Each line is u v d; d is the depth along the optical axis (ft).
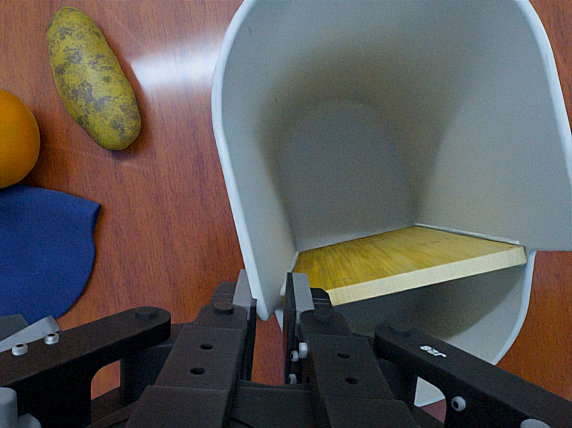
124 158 1.101
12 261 1.109
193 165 1.092
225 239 1.092
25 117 0.989
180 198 1.096
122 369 0.356
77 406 0.299
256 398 0.268
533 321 1.057
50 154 1.111
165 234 1.100
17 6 1.106
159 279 1.104
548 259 1.051
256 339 1.095
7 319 0.413
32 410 0.272
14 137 0.957
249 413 0.254
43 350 0.297
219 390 0.227
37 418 0.279
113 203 1.105
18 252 1.106
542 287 1.053
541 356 1.058
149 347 0.348
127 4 1.090
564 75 1.037
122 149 1.101
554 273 1.051
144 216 1.102
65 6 1.099
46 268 1.096
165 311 0.375
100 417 0.336
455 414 0.307
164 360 0.354
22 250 1.103
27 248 1.098
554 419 0.263
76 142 1.107
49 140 1.110
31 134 1.000
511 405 0.275
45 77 1.107
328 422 0.209
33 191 1.060
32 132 1.004
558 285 1.051
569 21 1.033
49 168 1.112
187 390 0.222
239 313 0.383
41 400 0.276
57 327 0.426
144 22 1.089
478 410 0.293
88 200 1.087
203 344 0.288
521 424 0.259
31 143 1.002
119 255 1.108
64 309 1.105
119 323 0.346
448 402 0.311
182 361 0.264
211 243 1.094
